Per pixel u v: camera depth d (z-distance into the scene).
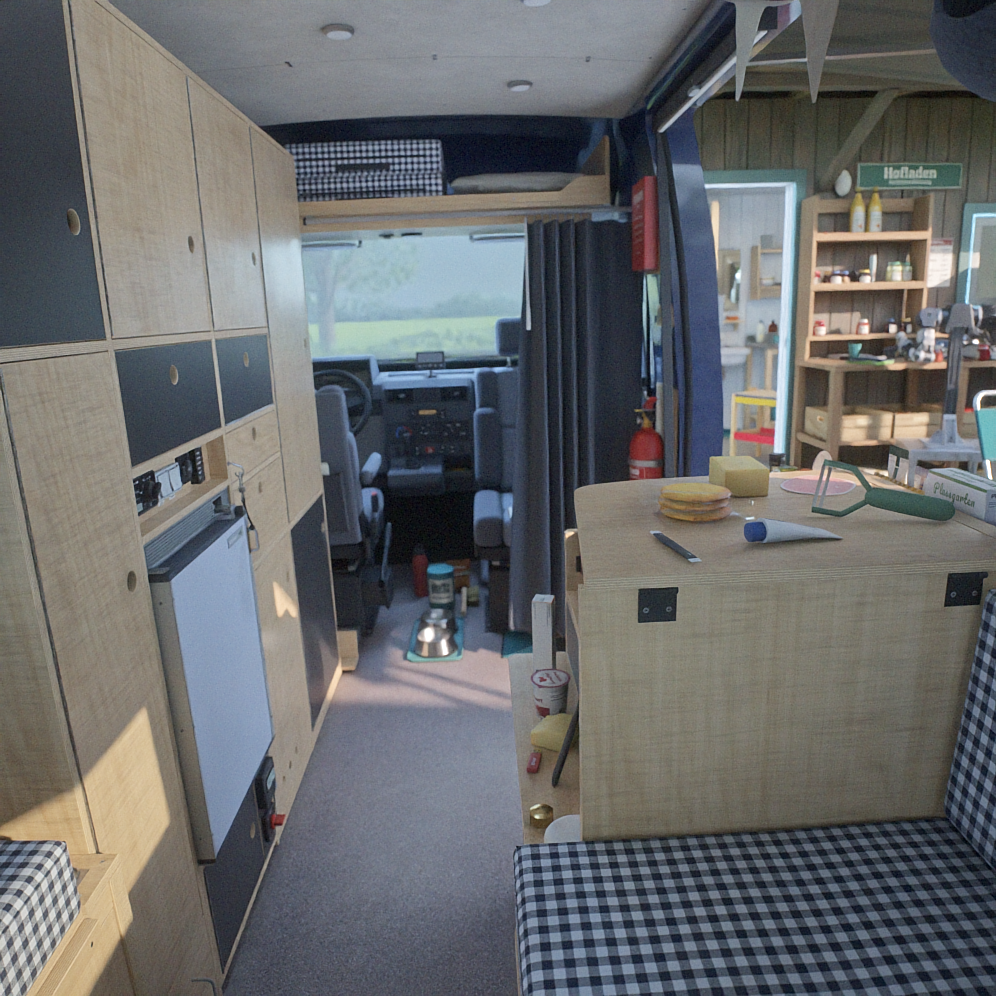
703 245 2.148
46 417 0.937
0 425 0.843
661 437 2.404
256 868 1.672
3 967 0.720
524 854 0.807
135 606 1.160
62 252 0.985
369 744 2.285
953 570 0.760
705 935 0.685
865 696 0.803
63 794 0.961
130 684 1.130
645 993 0.628
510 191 2.480
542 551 2.601
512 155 3.009
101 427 1.077
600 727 0.805
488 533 2.862
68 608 0.970
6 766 0.950
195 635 1.319
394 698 2.557
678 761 0.818
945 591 0.775
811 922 0.694
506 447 3.344
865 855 0.775
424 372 3.991
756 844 0.803
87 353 1.107
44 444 0.931
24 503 0.880
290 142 2.864
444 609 3.148
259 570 1.814
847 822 0.842
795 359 4.883
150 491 1.270
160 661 1.240
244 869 1.593
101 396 1.080
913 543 0.815
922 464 4.933
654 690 0.796
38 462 0.916
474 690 2.592
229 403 1.645
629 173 2.927
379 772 2.141
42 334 0.934
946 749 0.822
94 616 1.035
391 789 2.061
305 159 2.376
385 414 3.574
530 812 1.017
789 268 4.772
